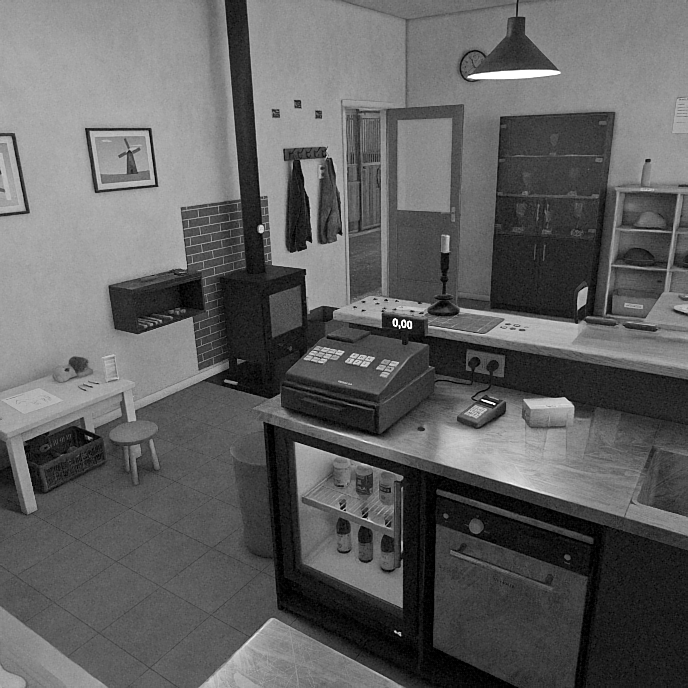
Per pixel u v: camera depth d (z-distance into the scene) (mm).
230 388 4609
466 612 1904
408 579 1994
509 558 1756
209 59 4340
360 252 9934
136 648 2256
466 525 1805
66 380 3535
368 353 2071
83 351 3870
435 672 2062
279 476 2214
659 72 5307
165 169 4174
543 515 1692
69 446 3683
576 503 1521
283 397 2065
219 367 4914
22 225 3422
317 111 5442
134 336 4179
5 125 3263
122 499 3207
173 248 4340
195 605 2457
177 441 3813
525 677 1845
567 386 2089
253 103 4335
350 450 1979
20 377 3553
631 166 5635
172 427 4003
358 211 11733
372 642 2192
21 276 3463
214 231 4630
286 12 4918
